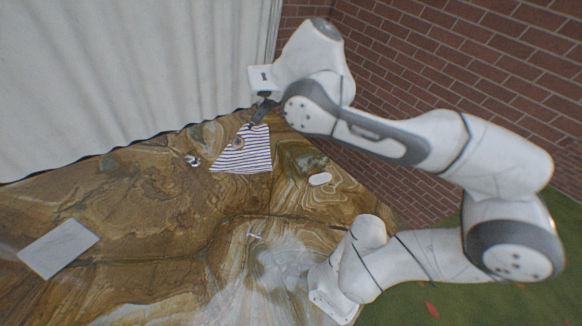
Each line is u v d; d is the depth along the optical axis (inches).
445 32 48.68
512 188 11.90
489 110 49.48
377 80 63.57
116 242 30.17
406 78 58.14
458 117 12.78
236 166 28.32
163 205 35.26
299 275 32.80
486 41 44.95
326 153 91.29
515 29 41.62
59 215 30.80
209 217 35.68
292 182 44.81
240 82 52.65
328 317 29.95
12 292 24.48
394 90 61.58
